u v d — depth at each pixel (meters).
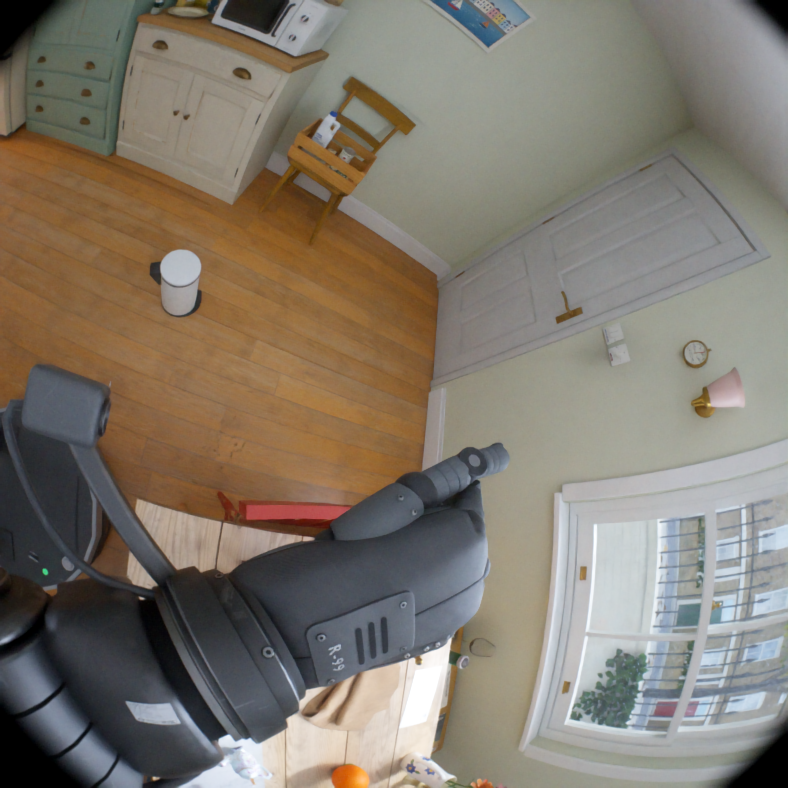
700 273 0.815
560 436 1.182
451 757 0.723
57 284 0.700
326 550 0.090
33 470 0.429
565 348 1.303
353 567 0.086
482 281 1.982
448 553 0.101
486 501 1.359
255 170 1.404
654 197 1.043
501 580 1.117
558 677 0.747
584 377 1.178
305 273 1.611
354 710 0.435
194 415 1.065
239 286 1.332
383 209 1.920
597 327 1.191
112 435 0.812
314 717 0.377
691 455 0.717
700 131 0.762
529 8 0.590
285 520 0.612
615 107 0.942
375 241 2.072
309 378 1.470
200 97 0.774
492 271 1.931
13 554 0.271
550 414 1.259
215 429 1.111
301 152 1.152
